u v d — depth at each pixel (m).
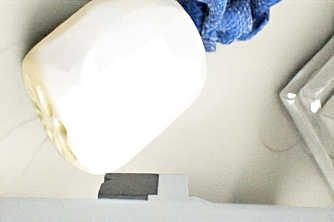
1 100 0.340
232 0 0.392
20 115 0.347
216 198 0.432
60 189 0.370
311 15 0.440
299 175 0.468
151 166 0.399
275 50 0.430
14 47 0.337
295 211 0.076
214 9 0.346
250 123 0.433
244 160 0.438
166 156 0.403
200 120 0.411
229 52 0.411
